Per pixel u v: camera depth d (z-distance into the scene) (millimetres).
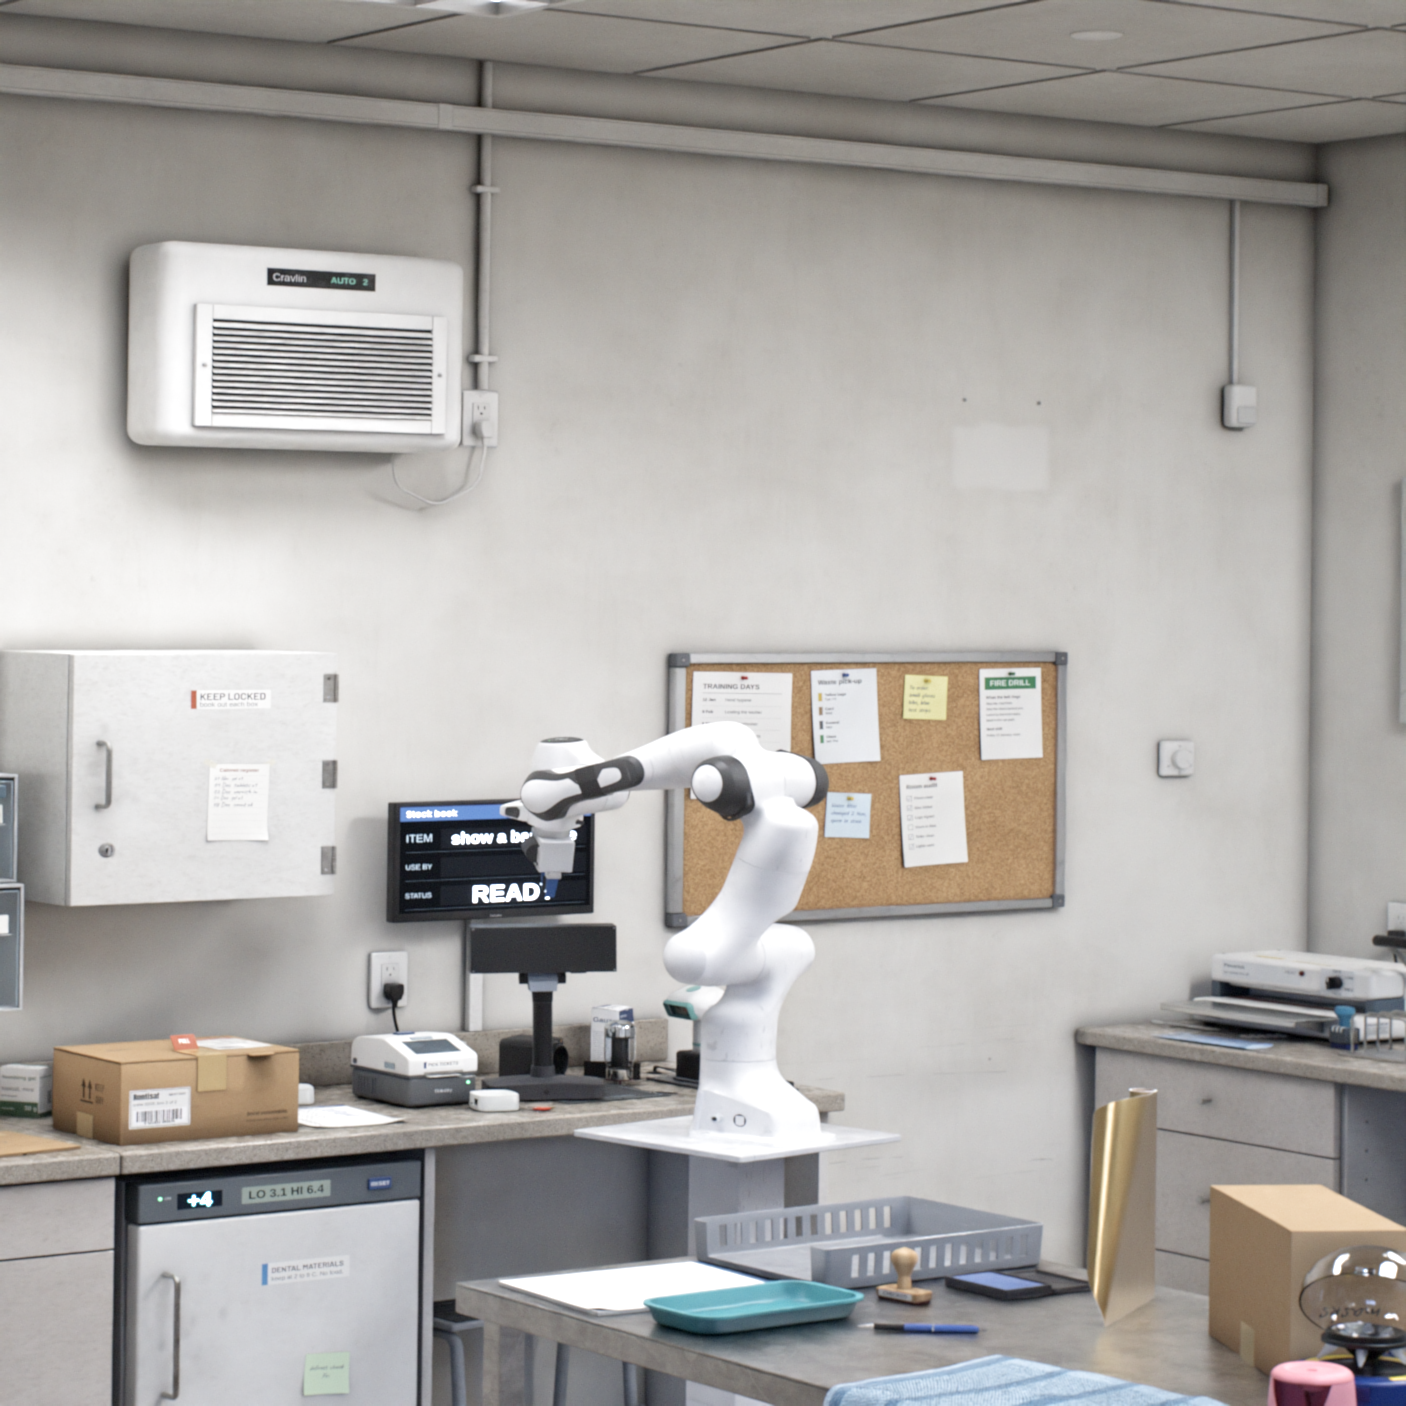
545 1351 6455
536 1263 6445
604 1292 4412
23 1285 5372
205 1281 5529
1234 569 7348
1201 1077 6874
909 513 6900
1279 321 7416
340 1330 5655
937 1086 6934
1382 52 6186
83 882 5692
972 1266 4580
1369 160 7355
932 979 6928
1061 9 5758
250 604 6139
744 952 5552
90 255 5980
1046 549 7082
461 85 6366
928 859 6902
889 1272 4508
